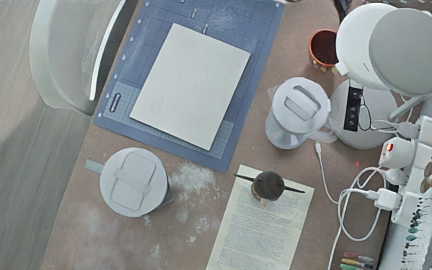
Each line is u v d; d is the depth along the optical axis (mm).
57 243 1146
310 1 1256
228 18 1243
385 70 772
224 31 1237
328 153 1186
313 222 1157
